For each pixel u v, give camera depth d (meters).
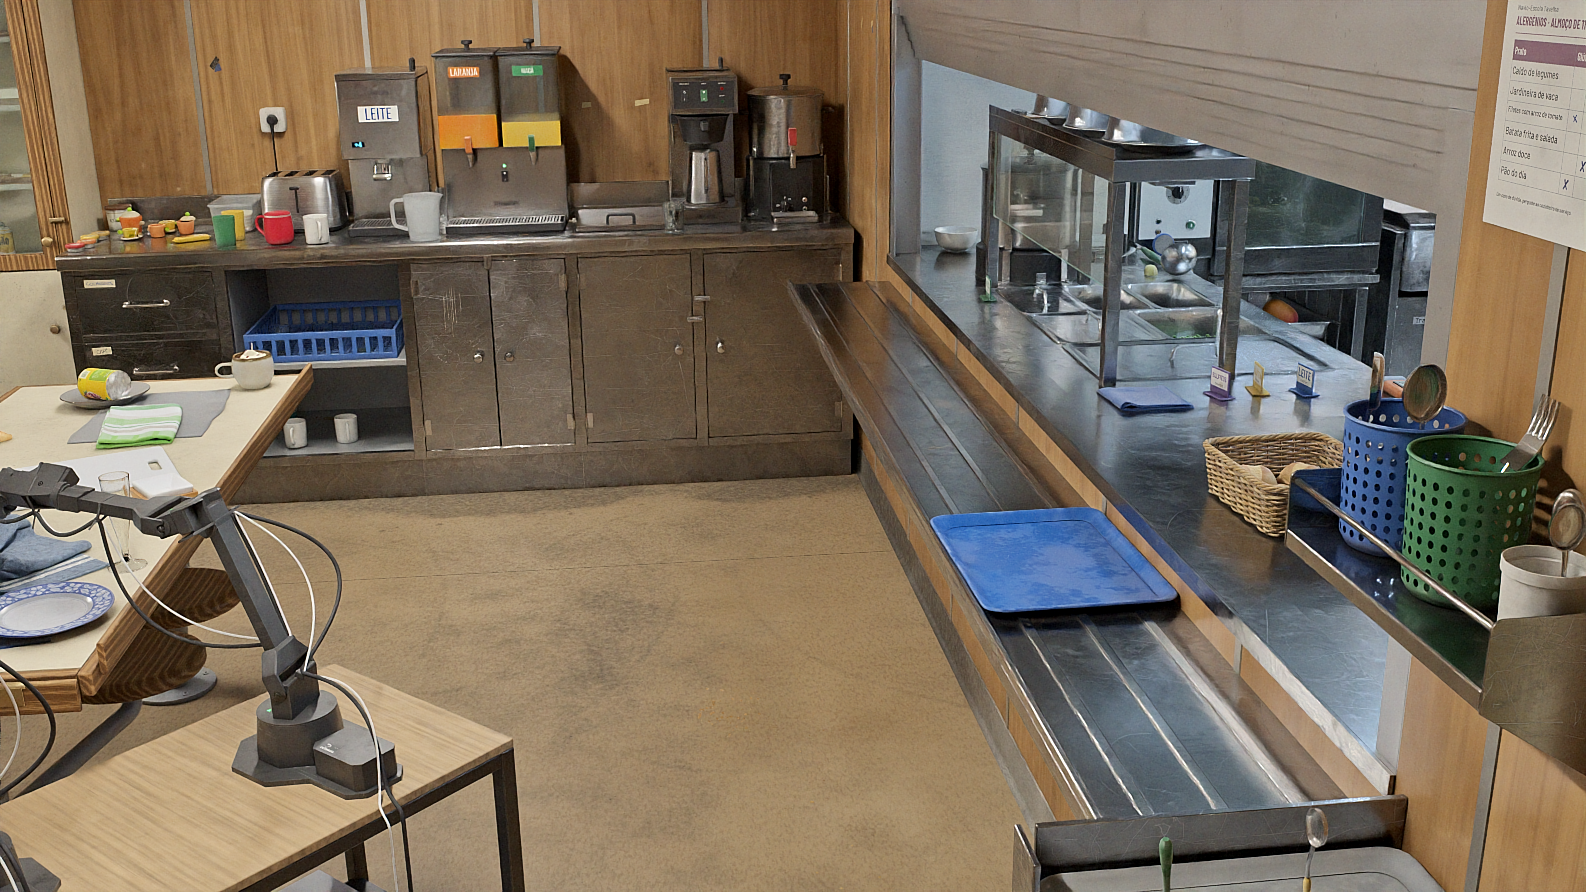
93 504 2.329
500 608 4.390
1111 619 2.274
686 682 3.920
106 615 2.504
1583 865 1.330
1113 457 2.740
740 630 4.222
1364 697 1.837
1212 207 5.028
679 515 5.111
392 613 4.366
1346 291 5.513
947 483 2.878
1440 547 1.331
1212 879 1.608
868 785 3.415
